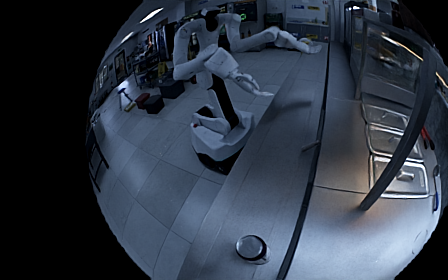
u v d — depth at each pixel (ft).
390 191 1.356
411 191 1.280
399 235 0.954
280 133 2.354
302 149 2.066
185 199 4.507
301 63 4.418
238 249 0.956
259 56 14.128
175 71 2.558
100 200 3.161
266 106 7.940
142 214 3.802
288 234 1.359
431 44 0.474
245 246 0.970
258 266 1.111
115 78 17.610
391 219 1.127
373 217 1.200
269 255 1.065
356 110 2.406
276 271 1.076
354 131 2.058
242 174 1.871
